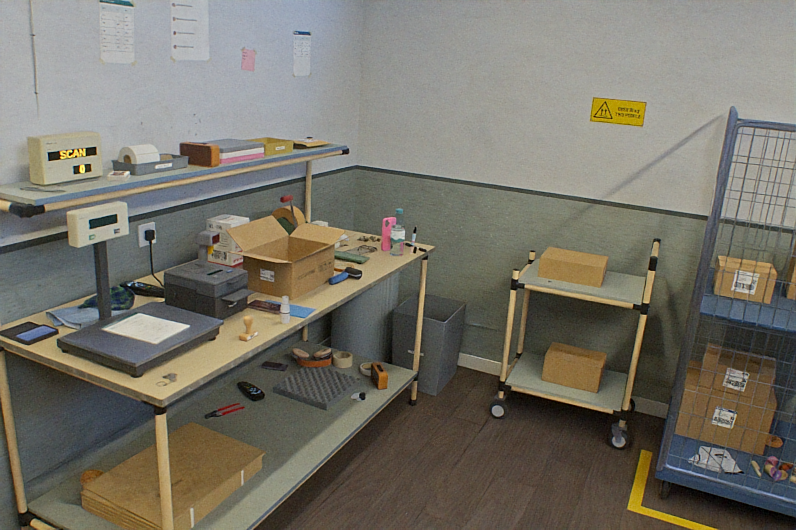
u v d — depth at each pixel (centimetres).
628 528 260.3
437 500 271.0
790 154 292.8
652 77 310.4
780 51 284.5
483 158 357.4
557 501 274.8
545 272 317.1
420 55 358.4
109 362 178.7
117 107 229.2
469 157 360.8
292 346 358.3
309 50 327.3
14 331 198.1
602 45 316.7
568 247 349.0
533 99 337.8
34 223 208.3
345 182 385.5
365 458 296.7
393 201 388.0
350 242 319.6
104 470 242.6
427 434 319.3
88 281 232.2
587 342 357.3
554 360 327.6
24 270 208.2
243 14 278.6
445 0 344.8
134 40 230.0
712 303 262.5
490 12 336.2
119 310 219.5
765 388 279.7
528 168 348.0
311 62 331.1
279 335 210.8
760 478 252.7
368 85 376.5
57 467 234.2
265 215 320.9
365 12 366.1
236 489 237.7
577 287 307.3
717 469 273.0
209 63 266.2
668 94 309.2
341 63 356.7
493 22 336.8
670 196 320.3
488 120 350.9
